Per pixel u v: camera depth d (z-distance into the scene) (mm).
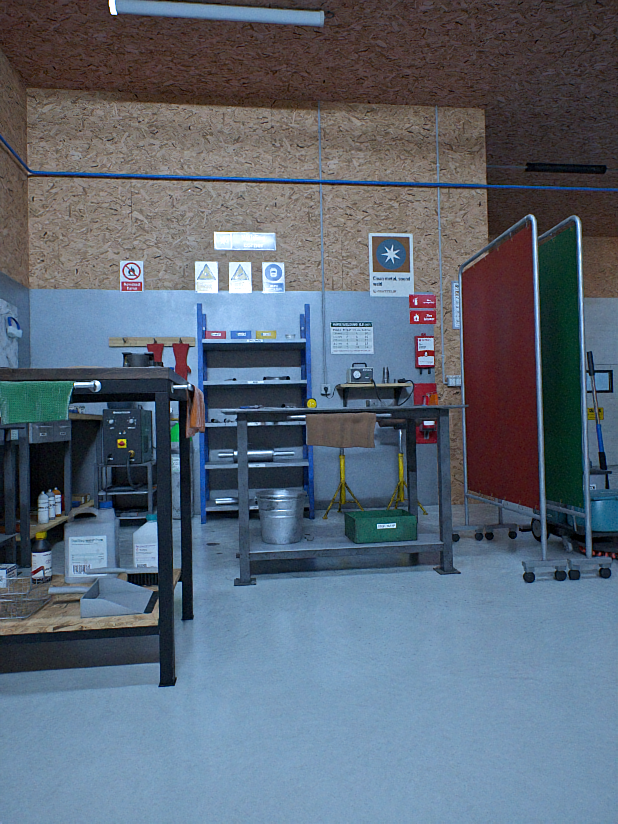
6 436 2803
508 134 5624
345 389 4892
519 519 4217
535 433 2644
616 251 8879
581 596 2355
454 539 3477
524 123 5422
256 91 4807
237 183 4874
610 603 2258
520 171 6467
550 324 2904
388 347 5003
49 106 4701
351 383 4752
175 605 2356
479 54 4387
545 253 2938
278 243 4906
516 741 1302
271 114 4921
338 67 4508
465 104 5075
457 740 1312
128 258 4753
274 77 4619
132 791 1154
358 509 4888
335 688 1584
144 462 4369
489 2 3845
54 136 4701
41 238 4673
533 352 2650
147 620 1622
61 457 4656
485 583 2575
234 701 1522
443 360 5039
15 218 4401
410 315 5031
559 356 2821
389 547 2746
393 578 2692
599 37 4223
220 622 2139
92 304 4710
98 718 1448
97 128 4744
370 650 1844
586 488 2609
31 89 4687
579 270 2627
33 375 1591
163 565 1627
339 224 4973
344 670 1698
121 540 3759
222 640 1959
